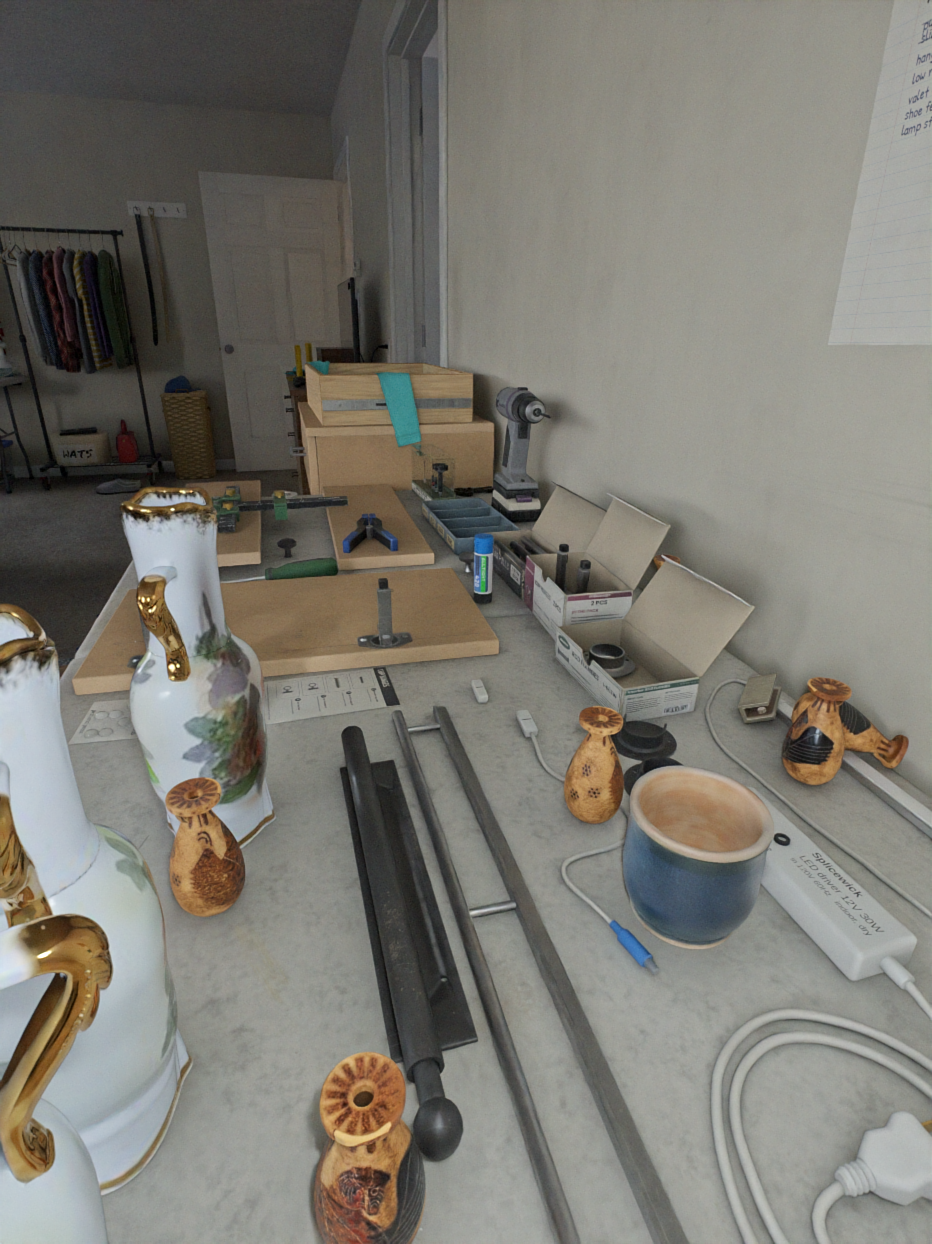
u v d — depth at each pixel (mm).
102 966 165
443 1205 291
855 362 615
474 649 769
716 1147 309
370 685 707
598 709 500
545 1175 293
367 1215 247
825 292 640
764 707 646
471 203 1706
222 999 378
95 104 4372
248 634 779
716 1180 300
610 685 651
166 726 426
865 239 591
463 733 628
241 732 446
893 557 595
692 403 865
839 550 653
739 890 384
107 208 4600
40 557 3369
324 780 561
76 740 609
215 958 403
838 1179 294
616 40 962
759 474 754
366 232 3546
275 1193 294
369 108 3085
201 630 427
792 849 458
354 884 457
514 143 1381
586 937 419
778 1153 310
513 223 1430
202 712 426
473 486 1640
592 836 502
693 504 884
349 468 1547
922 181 535
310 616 829
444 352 2083
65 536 3704
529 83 1278
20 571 3178
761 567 766
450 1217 287
